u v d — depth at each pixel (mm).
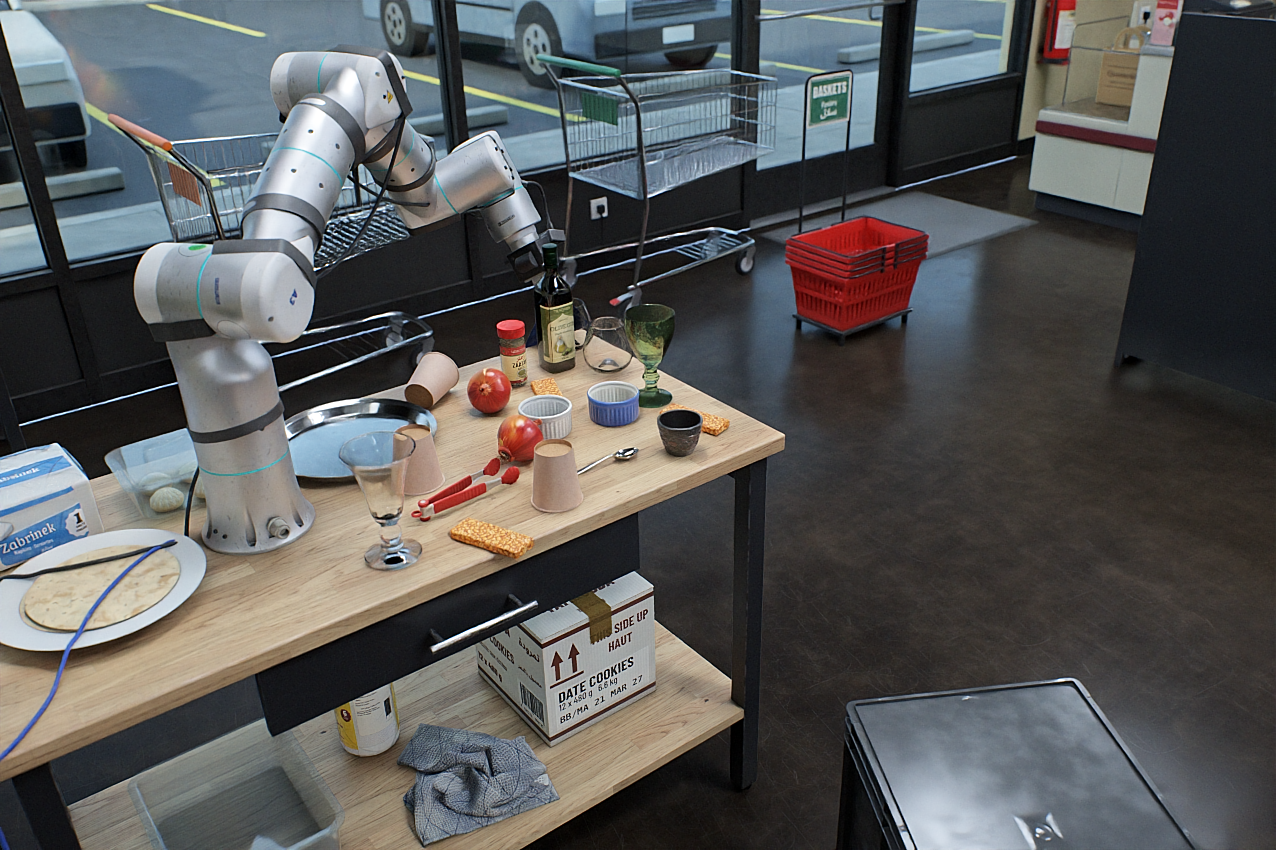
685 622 2640
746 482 1824
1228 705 2334
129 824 1838
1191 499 3079
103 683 1284
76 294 3667
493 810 1817
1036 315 4342
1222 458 3281
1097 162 5276
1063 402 3646
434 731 2013
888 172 6053
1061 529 2960
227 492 1492
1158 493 3112
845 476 3246
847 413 3616
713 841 2046
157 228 5773
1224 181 3390
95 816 1855
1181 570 2776
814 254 4038
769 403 3699
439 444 1798
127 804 1878
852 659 2501
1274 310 3384
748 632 1965
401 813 1843
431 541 1537
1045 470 3246
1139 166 5112
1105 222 5379
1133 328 3787
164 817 1849
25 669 1310
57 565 1457
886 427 3519
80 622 1348
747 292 4664
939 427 3510
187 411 1456
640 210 5038
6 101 3348
